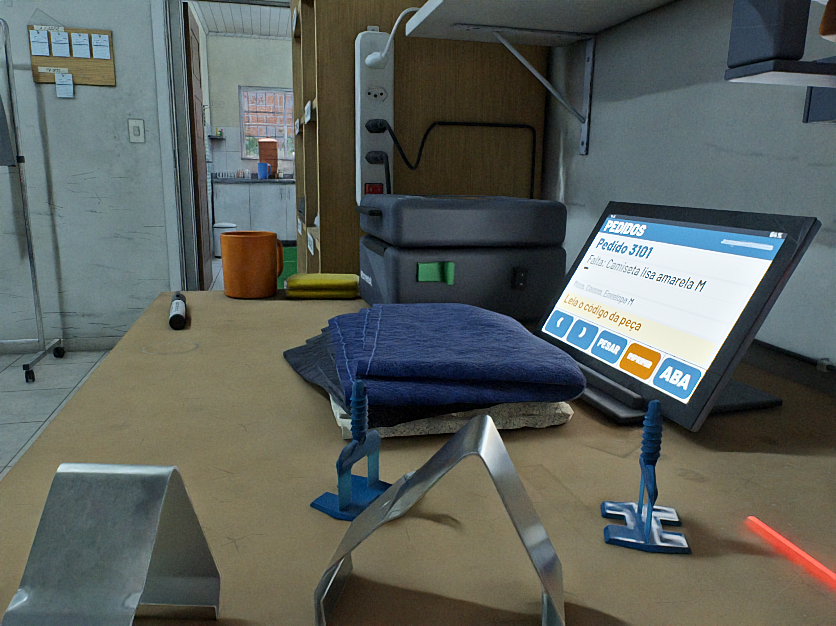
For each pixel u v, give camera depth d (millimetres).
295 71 1690
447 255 724
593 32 913
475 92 1034
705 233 504
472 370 443
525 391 446
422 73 1007
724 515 345
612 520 338
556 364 455
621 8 781
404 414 433
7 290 3263
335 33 964
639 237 576
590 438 444
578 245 996
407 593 277
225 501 351
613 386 499
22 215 3208
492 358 463
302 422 463
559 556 305
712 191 694
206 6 6498
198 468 389
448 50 1009
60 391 2785
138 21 3153
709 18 689
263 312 823
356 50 959
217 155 8006
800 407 511
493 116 1049
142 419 464
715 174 688
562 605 243
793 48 204
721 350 436
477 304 747
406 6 980
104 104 3193
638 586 284
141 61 3193
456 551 308
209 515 336
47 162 3186
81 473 209
